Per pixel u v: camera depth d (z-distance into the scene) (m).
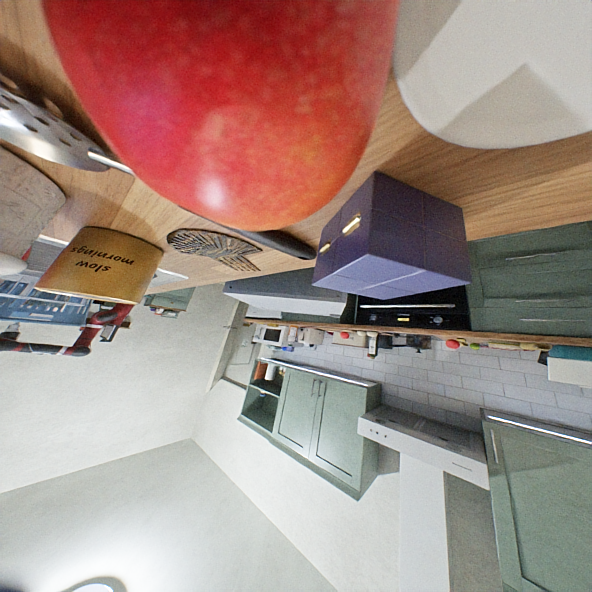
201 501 1.792
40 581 1.150
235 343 3.189
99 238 0.198
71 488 1.768
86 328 1.774
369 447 1.313
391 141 0.085
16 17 0.061
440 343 1.465
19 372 1.771
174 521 1.585
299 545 1.492
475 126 0.071
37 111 0.086
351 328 1.317
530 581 0.750
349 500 1.421
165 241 0.222
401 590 0.995
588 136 0.074
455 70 0.058
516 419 1.064
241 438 2.232
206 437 2.584
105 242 0.199
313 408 1.541
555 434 0.883
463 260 0.102
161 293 2.401
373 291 0.137
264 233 0.155
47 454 1.846
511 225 0.128
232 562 1.354
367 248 0.082
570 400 1.029
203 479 2.049
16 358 1.765
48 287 0.174
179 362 2.752
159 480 1.970
